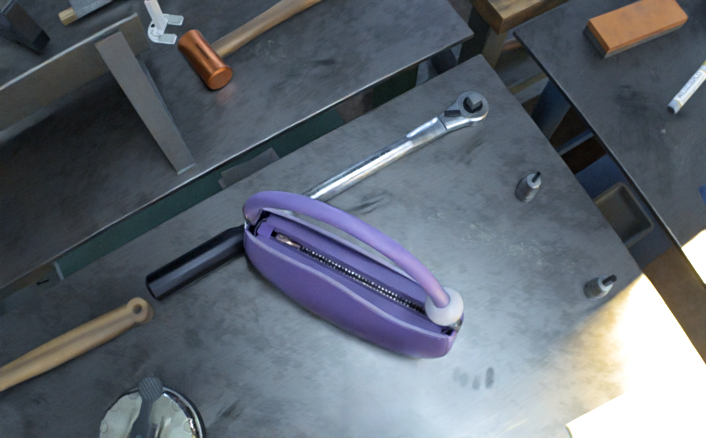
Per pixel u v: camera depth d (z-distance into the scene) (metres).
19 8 0.681
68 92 0.715
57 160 0.693
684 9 0.780
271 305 0.655
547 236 0.683
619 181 1.398
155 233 0.683
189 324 0.647
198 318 0.649
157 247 0.677
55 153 0.696
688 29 0.767
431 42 0.750
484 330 0.646
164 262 0.671
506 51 1.522
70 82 0.623
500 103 0.743
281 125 0.708
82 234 0.661
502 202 0.697
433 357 0.562
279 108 0.716
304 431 0.609
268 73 0.733
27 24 0.699
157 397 0.570
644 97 0.726
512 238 0.682
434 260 0.673
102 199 0.676
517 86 1.240
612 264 0.671
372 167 0.690
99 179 0.684
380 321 0.528
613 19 0.738
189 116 0.713
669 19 0.742
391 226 0.687
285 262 0.528
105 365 0.630
